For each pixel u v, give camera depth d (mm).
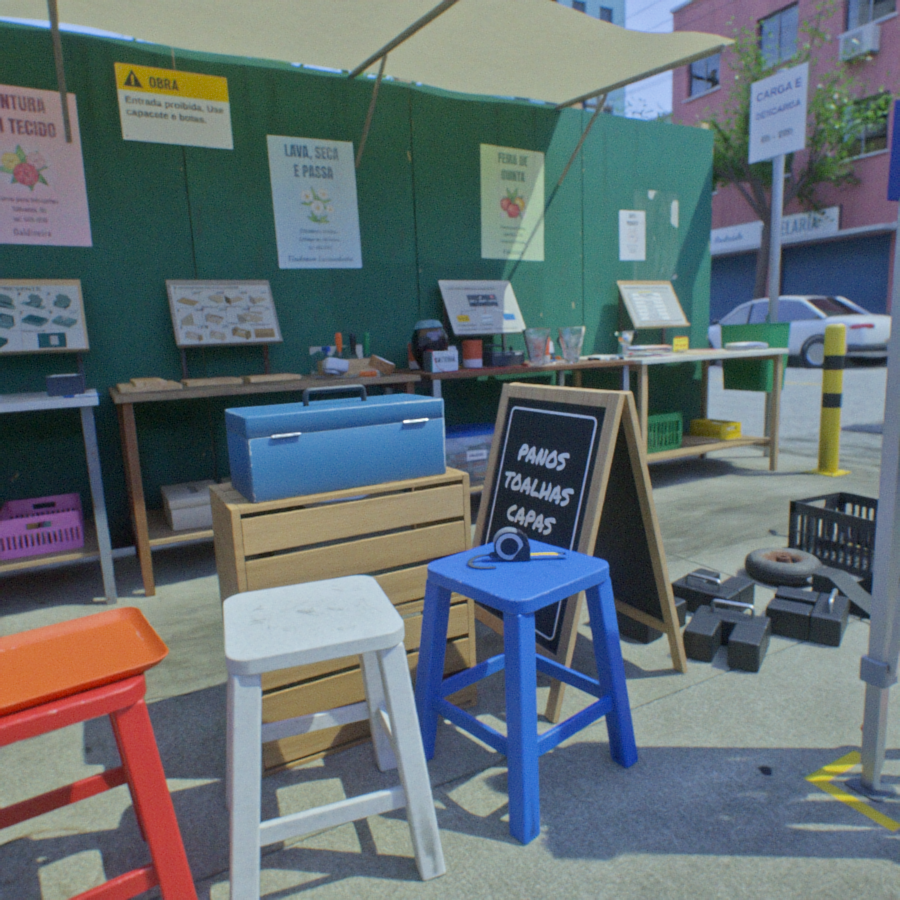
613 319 4229
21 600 2524
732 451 4894
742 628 1861
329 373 3038
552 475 1733
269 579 1385
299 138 3167
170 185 2931
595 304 4144
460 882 1142
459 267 3661
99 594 2553
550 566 1366
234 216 3074
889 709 1595
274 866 1193
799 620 1951
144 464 3026
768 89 4292
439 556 1576
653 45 2848
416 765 1130
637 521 1724
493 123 3647
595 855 1189
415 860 1177
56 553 2424
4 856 1243
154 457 3042
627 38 2687
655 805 1307
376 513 1482
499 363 3428
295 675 1440
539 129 3791
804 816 1262
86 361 2864
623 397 1562
